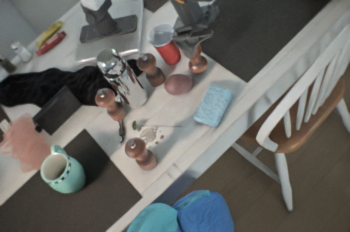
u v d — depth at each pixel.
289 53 1.058
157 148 1.035
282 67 1.043
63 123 1.149
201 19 0.924
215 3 1.224
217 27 1.173
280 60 1.056
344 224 1.497
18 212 1.062
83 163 1.078
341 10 1.077
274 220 1.588
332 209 1.539
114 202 0.993
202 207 0.932
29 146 1.161
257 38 1.111
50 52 1.343
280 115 0.932
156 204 0.856
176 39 0.951
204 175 1.775
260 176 1.697
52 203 1.045
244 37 1.125
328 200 1.561
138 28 1.244
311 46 1.049
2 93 1.258
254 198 1.658
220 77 1.085
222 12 1.197
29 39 2.086
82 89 1.183
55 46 1.351
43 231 1.010
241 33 1.136
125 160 1.046
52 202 1.046
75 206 1.019
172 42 1.074
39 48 1.344
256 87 1.037
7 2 1.823
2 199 1.102
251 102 1.020
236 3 1.198
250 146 1.778
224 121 1.016
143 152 0.934
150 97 1.122
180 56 1.148
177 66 1.148
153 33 1.105
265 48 1.086
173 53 1.108
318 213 1.549
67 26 1.384
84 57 1.253
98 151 1.082
